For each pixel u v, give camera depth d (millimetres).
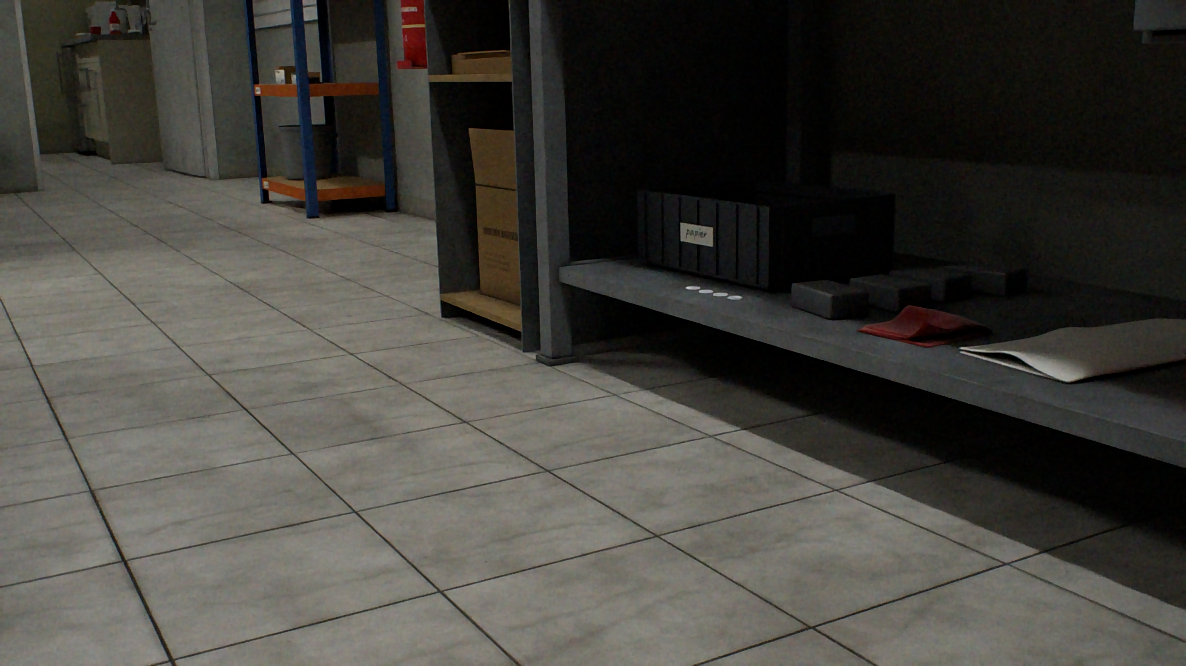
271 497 1674
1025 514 1544
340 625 1280
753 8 2631
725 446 1849
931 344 1628
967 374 1474
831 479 1691
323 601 1339
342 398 2176
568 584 1368
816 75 2591
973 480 1673
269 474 1770
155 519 1601
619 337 2610
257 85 5357
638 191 2318
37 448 1923
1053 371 1446
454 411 2075
